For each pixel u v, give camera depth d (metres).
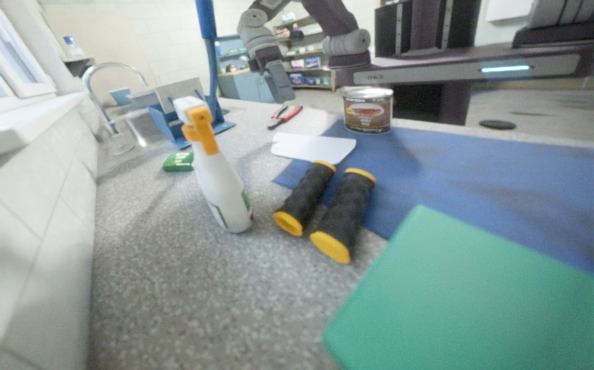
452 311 0.072
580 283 0.073
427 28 0.537
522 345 0.062
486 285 0.077
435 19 0.524
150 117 0.968
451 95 0.612
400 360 0.064
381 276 0.086
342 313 0.078
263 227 0.211
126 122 0.888
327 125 0.424
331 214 0.187
